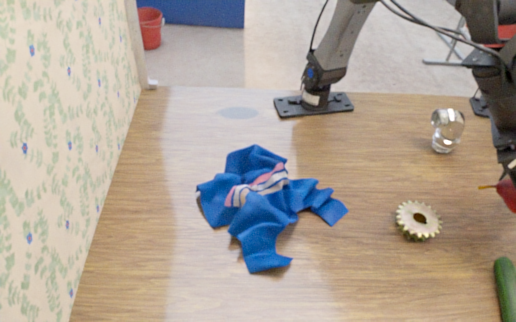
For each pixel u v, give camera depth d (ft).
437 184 2.500
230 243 2.110
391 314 1.868
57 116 1.640
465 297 1.939
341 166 2.575
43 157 1.525
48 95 1.548
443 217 2.310
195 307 1.850
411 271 2.042
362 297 1.927
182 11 9.227
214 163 2.537
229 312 1.841
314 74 2.644
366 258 2.086
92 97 2.043
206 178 2.440
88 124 1.999
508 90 1.409
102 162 2.227
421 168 2.598
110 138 2.358
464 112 3.080
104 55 2.205
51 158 1.596
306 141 2.736
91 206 2.071
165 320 1.798
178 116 2.865
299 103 3.003
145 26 8.012
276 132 2.790
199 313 1.831
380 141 2.774
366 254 2.104
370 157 2.650
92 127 2.056
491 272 2.046
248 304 1.874
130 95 2.775
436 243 2.175
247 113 2.931
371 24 10.073
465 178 2.551
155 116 2.851
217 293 1.906
